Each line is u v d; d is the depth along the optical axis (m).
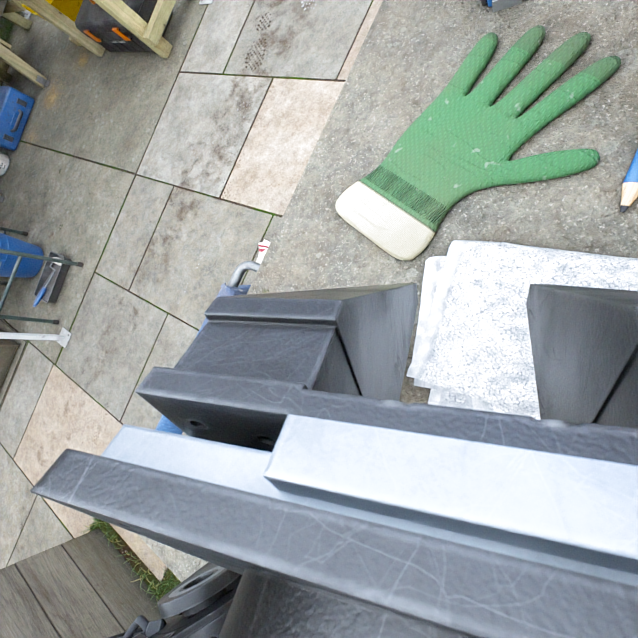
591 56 0.279
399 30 0.358
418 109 0.338
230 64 1.596
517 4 0.309
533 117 0.284
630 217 0.254
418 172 0.320
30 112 2.422
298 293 0.080
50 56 2.403
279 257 0.386
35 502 1.797
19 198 2.322
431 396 0.294
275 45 1.489
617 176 0.261
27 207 2.256
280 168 1.387
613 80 0.270
